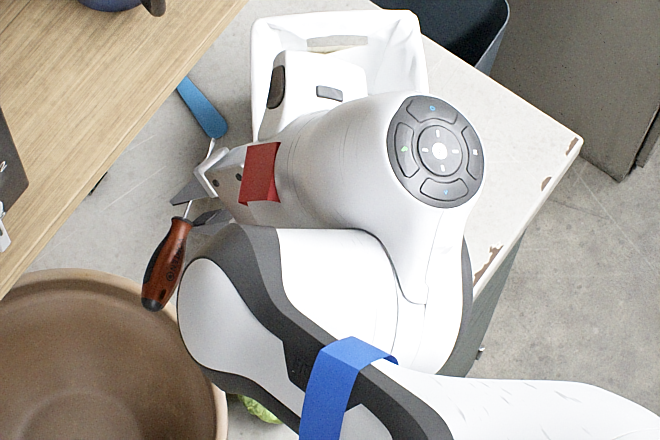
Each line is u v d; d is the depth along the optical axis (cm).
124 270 154.7
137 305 142.8
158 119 160.5
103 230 156.1
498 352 248.6
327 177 98.5
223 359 93.2
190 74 162.4
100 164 111.0
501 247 156.6
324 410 85.6
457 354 202.2
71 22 114.9
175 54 114.2
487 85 162.9
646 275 253.9
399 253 96.5
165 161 158.9
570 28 230.3
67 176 110.6
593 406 80.4
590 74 237.3
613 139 249.1
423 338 97.6
